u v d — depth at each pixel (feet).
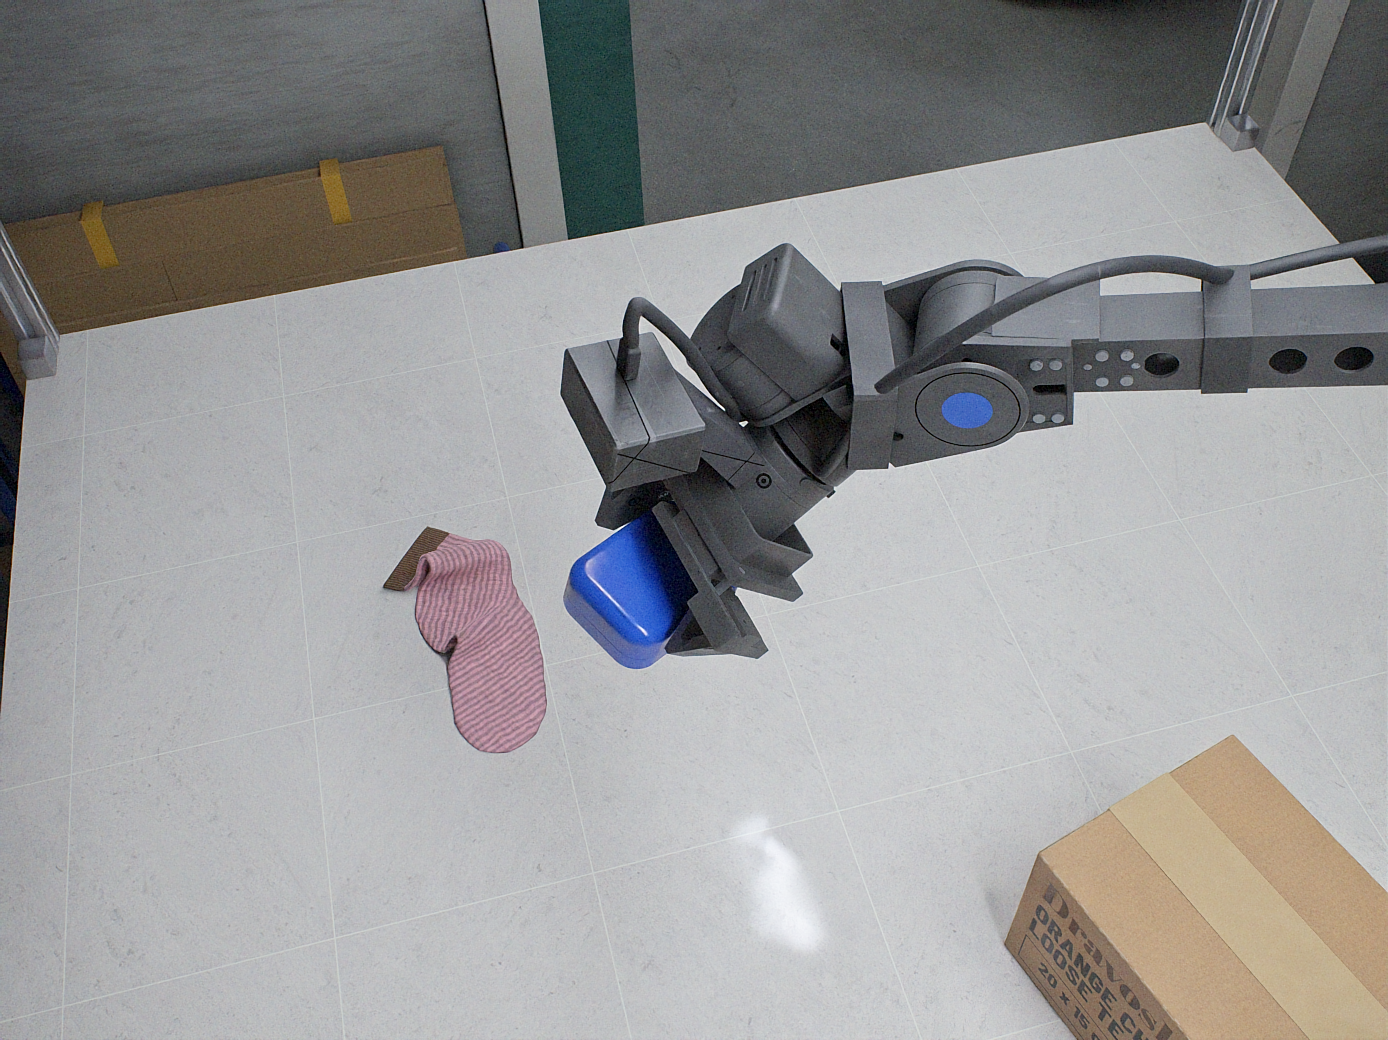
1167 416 4.060
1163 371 2.103
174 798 3.335
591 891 3.153
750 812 3.271
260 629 3.652
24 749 3.435
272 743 3.427
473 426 4.110
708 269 4.541
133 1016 2.995
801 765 3.348
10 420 6.426
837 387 2.157
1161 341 2.014
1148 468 3.932
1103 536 3.777
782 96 9.805
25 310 4.204
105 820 3.302
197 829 3.280
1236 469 3.920
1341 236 7.987
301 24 5.368
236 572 3.778
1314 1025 2.461
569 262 4.583
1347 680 3.460
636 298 1.966
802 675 3.514
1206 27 10.237
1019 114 9.589
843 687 3.488
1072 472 3.930
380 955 3.069
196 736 3.446
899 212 4.706
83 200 5.682
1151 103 9.633
